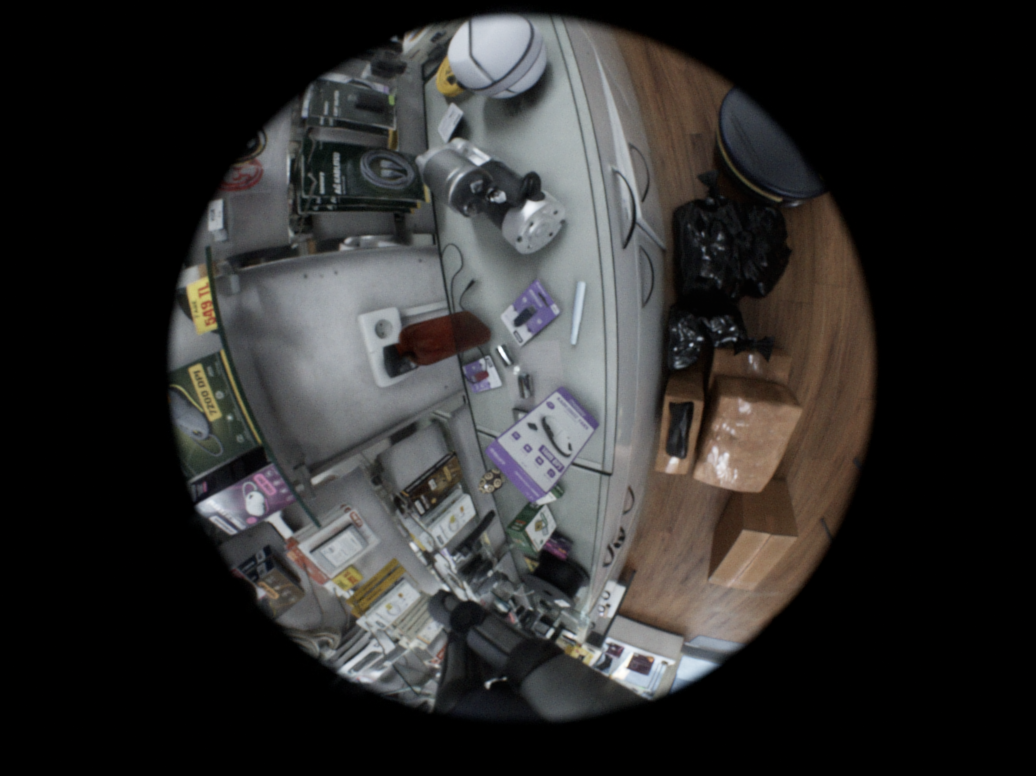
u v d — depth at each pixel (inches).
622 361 16.19
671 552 60.39
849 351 21.48
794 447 32.52
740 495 37.60
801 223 21.74
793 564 33.24
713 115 22.63
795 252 24.41
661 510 58.56
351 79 7.99
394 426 20.39
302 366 13.78
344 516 13.00
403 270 19.56
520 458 12.07
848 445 23.33
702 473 34.59
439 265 22.52
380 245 16.41
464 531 28.65
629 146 15.76
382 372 17.73
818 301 24.04
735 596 47.55
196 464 4.86
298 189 10.00
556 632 47.44
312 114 6.30
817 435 28.57
